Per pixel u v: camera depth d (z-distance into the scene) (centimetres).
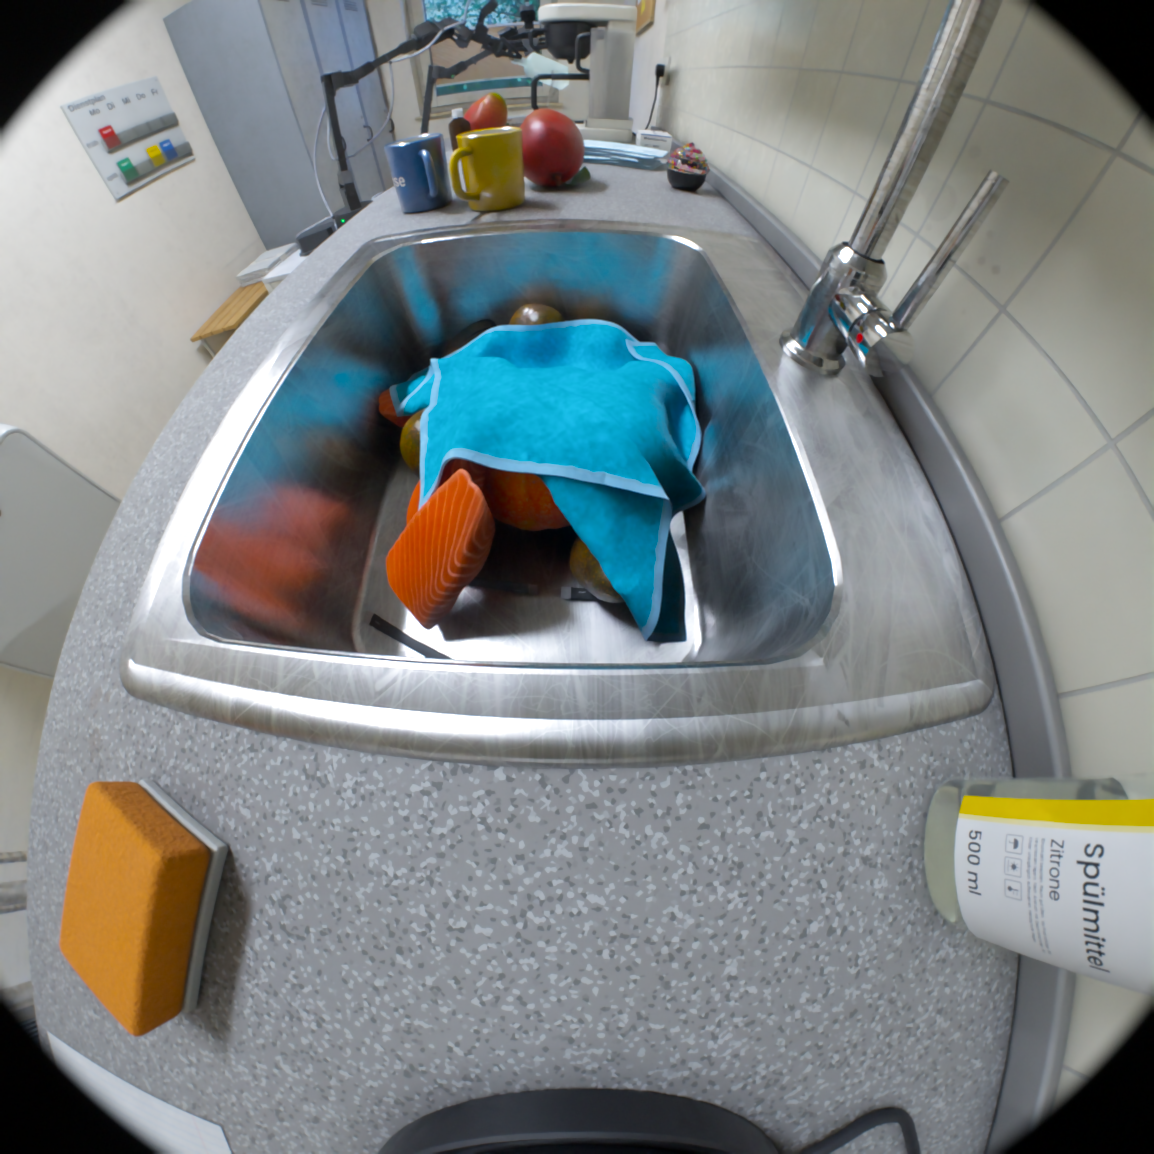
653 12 56.4
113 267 65.7
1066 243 7.1
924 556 16.2
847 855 10.8
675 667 14.0
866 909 9.7
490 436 23.6
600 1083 7.2
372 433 34.8
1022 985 6.1
